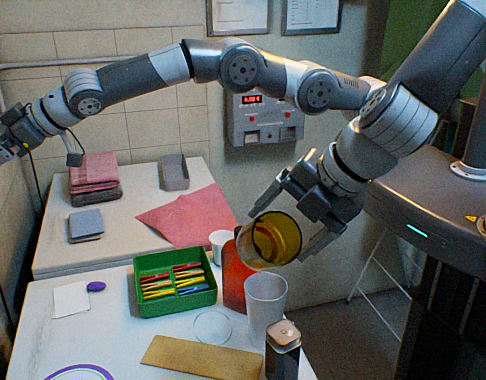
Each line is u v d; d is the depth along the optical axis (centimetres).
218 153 182.1
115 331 92.0
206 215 133.5
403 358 124.7
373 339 217.7
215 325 93.3
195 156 179.1
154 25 152.8
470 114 89.3
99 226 124.8
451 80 43.4
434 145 212.4
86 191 137.3
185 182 147.5
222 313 96.4
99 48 150.7
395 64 151.6
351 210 51.5
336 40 174.0
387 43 147.9
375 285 246.6
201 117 172.3
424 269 110.5
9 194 139.0
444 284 105.3
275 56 80.3
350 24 172.6
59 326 93.5
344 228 54.4
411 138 44.5
